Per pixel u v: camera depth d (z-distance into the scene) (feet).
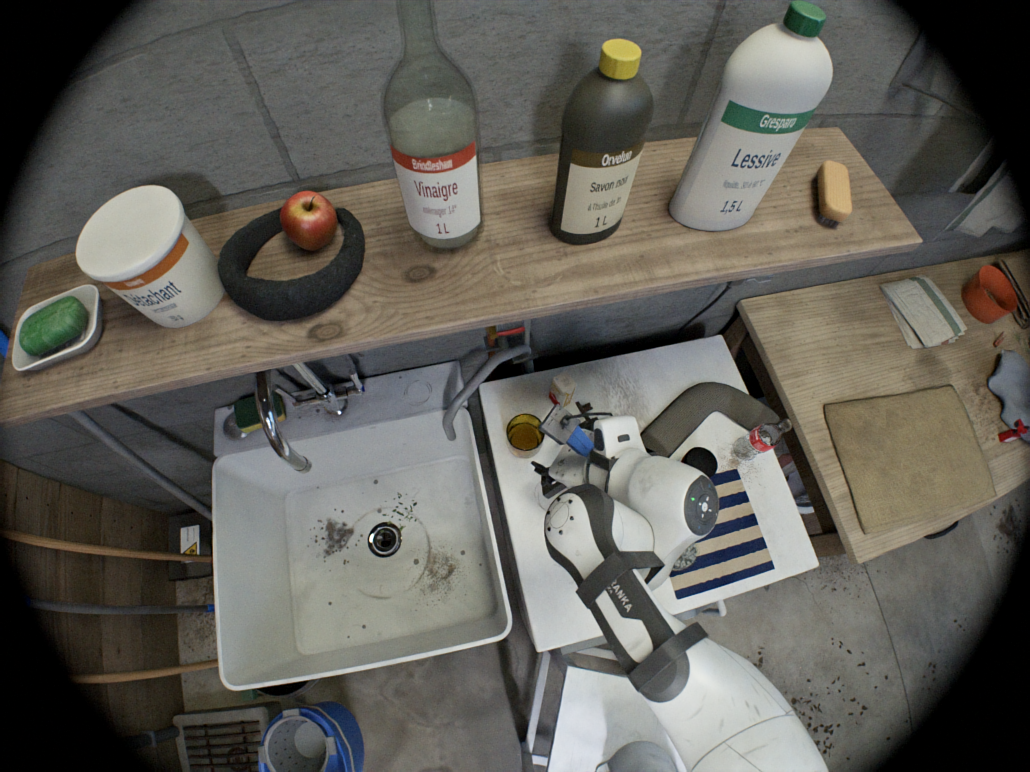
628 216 1.826
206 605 4.886
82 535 3.984
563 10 1.426
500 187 1.880
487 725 4.774
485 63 1.544
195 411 3.286
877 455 3.071
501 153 1.917
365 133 1.684
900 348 3.494
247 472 3.432
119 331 1.584
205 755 4.233
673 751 2.831
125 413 3.060
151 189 1.390
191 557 4.662
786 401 3.324
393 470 4.125
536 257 1.735
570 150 1.398
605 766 2.772
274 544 3.627
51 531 3.589
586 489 1.811
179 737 4.265
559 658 3.492
